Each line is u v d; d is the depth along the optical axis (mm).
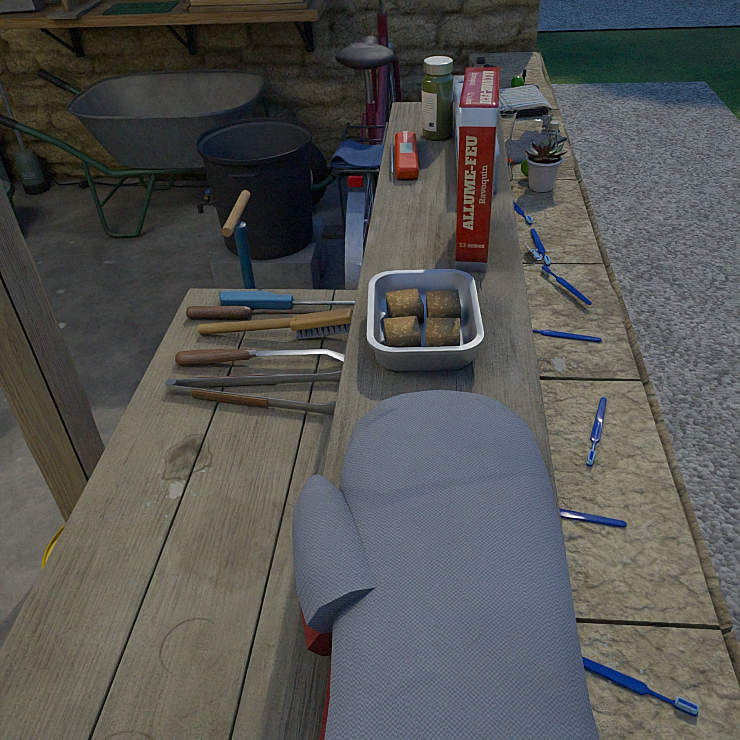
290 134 2695
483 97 662
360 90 3406
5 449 2223
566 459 1272
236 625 842
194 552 926
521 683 338
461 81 1079
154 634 837
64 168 3789
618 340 1537
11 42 3399
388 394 602
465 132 658
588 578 1082
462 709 327
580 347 1523
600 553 1116
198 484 1018
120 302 2854
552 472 526
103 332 2696
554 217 1986
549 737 319
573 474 1244
